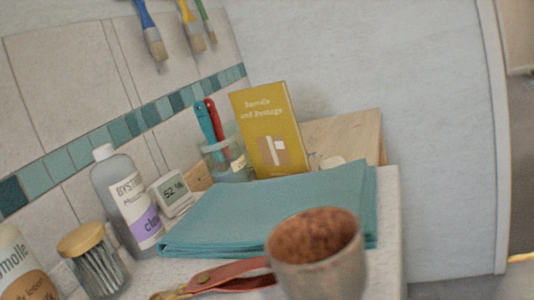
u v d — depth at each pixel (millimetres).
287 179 530
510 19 3002
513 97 2646
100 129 546
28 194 399
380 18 918
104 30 580
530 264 1041
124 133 597
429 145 1015
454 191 1042
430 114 976
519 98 2575
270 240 282
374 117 908
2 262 256
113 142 572
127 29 638
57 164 454
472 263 1119
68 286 415
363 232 345
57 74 473
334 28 977
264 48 1078
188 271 404
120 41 616
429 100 961
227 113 967
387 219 377
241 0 1036
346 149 757
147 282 403
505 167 932
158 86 708
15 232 285
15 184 383
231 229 433
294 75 1081
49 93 456
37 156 423
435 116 973
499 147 917
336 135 870
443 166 1024
